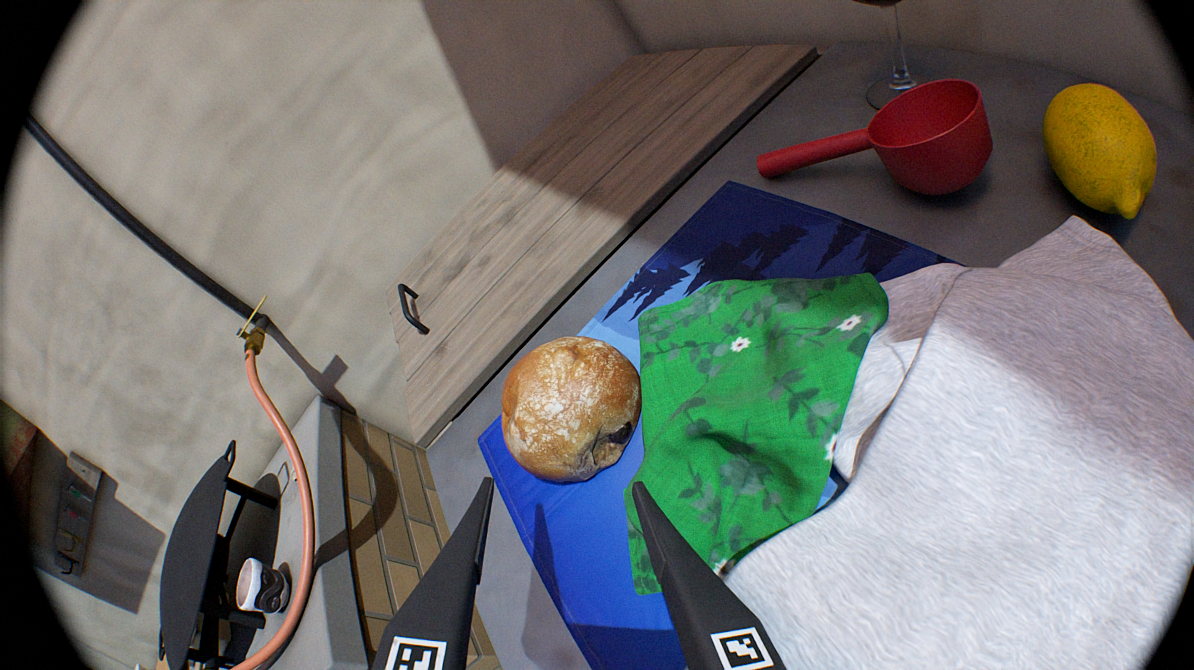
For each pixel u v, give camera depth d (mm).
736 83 430
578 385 241
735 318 266
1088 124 127
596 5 659
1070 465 103
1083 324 117
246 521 633
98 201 348
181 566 362
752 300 257
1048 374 118
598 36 692
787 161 302
